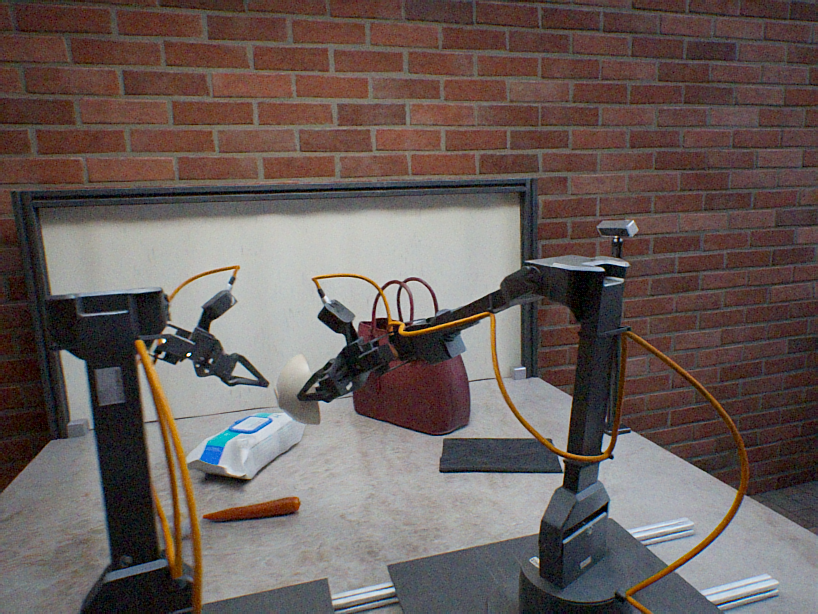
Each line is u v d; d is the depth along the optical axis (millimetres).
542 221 1841
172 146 1497
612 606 597
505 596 709
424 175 1705
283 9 1519
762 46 1975
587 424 588
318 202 1513
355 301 1584
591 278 551
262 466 1159
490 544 835
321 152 1609
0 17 1346
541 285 576
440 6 1636
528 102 1763
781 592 745
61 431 1383
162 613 517
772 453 2296
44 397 1361
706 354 2118
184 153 1509
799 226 2152
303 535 924
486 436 1297
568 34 1764
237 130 1535
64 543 930
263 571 834
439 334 749
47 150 1417
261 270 1499
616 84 1836
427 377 1305
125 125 1459
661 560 781
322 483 1102
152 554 513
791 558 814
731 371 2166
